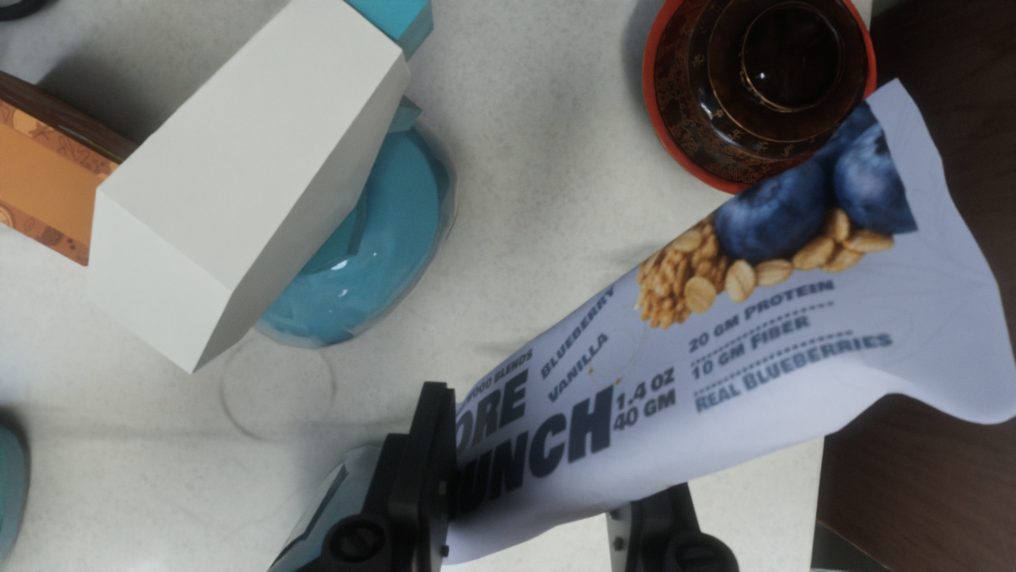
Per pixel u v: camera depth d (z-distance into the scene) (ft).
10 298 1.109
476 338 1.183
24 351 1.113
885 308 0.281
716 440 0.320
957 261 0.271
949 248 0.276
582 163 1.194
